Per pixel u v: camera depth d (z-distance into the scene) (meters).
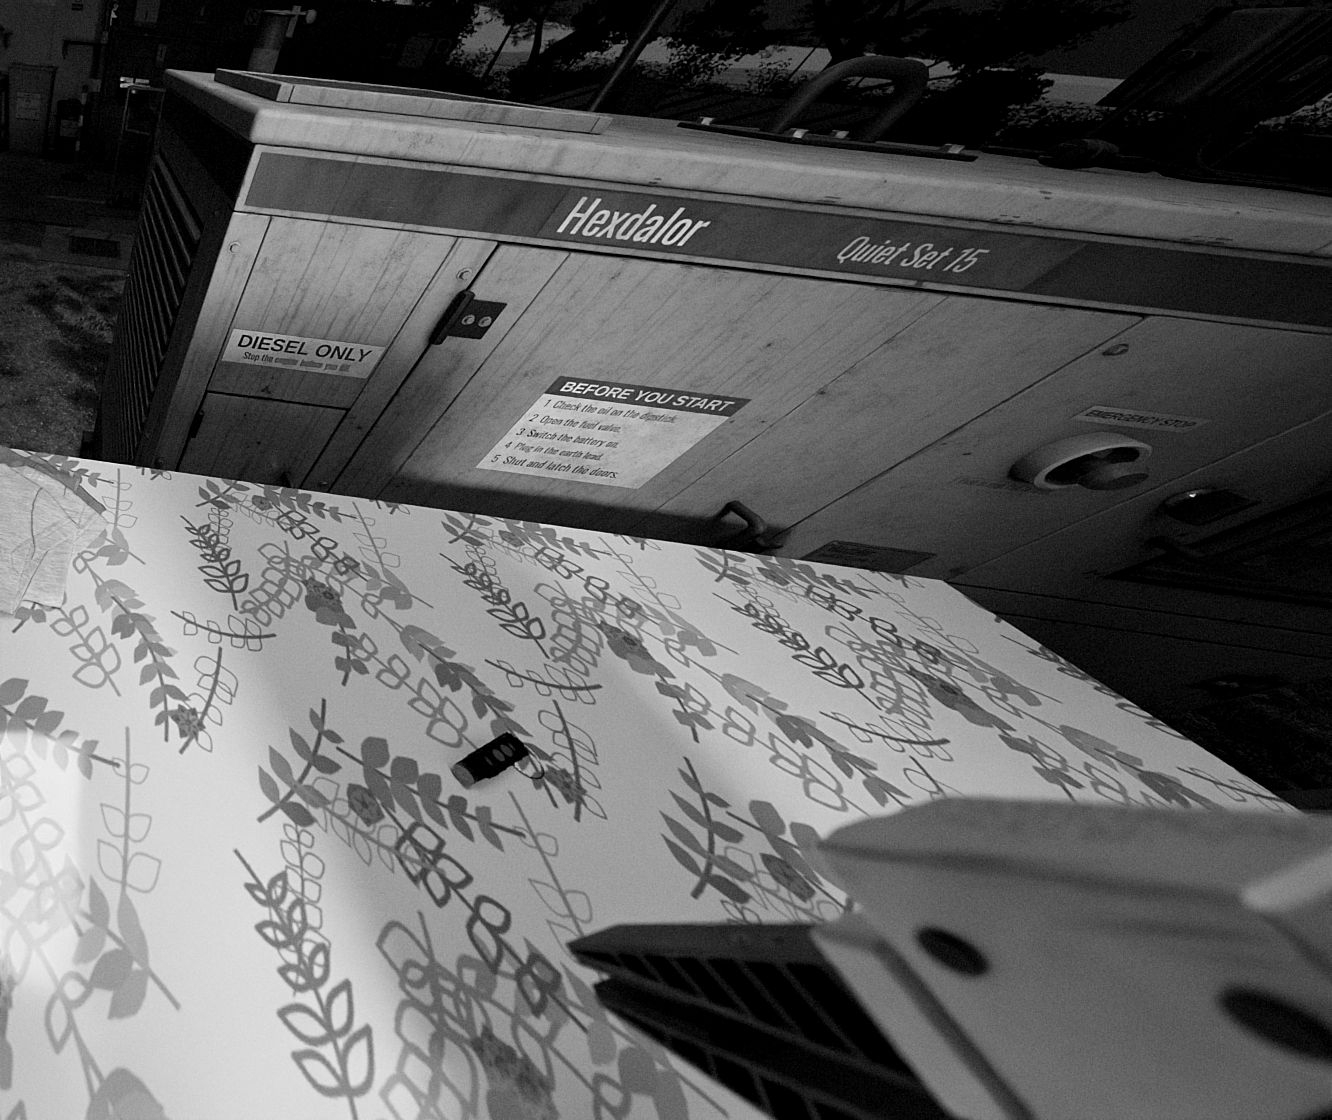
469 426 0.689
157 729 0.399
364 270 0.573
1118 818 0.086
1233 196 0.564
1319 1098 0.063
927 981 0.090
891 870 0.092
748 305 0.548
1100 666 0.841
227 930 0.310
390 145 0.484
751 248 0.512
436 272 0.567
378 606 0.506
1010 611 0.787
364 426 0.709
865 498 0.687
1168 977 0.071
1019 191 0.451
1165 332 0.517
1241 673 0.813
